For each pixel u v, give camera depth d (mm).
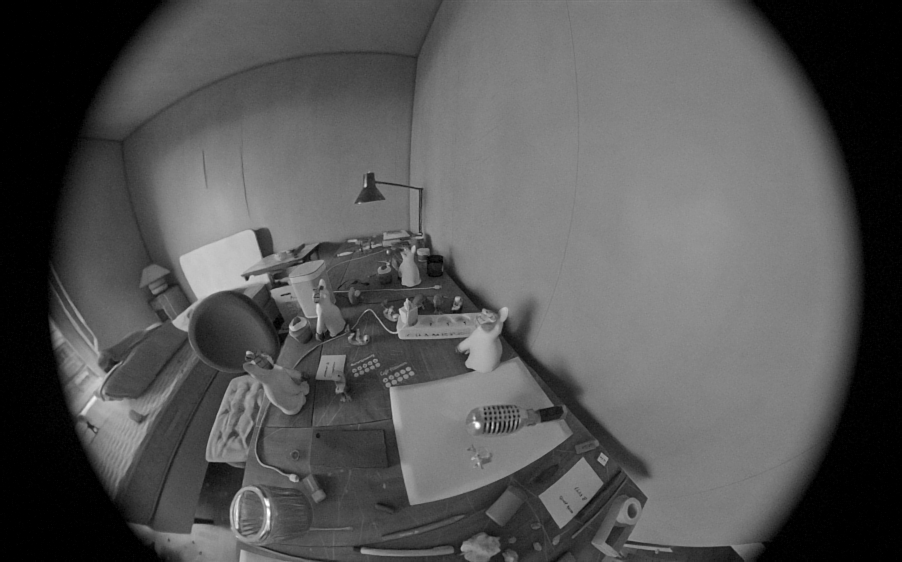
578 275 262
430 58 515
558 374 320
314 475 97
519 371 345
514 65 186
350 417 217
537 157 271
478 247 570
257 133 465
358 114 871
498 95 278
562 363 310
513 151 322
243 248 771
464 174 549
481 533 63
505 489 125
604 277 212
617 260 186
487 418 191
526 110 236
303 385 229
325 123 778
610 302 205
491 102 310
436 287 663
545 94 179
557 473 132
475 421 188
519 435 210
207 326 199
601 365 218
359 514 70
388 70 706
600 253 213
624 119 95
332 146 928
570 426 204
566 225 264
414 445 195
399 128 1106
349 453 151
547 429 210
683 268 90
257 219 824
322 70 450
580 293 262
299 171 882
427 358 379
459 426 235
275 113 468
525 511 88
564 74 122
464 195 583
